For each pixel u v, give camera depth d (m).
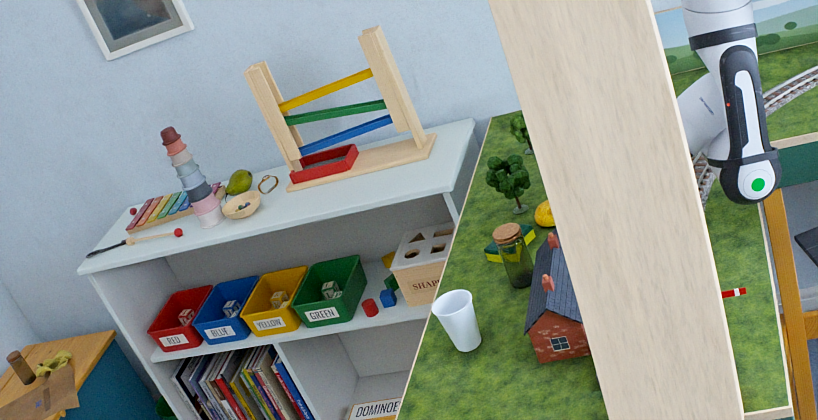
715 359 1.111
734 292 1.239
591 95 1.035
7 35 2.613
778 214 1.887
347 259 2.635
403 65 2.397
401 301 2.498
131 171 2.785
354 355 2.964
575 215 1.095
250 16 2.414
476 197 2.055
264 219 2.363
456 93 2.407
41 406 2.780
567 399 1.395
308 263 2.801
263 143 2.624
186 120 2.639
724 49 1.330
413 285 2.413
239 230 2.365
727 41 1.326
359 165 2.388
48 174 2.869
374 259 2.737
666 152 1.034
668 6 2.149
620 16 0.991
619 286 1.112
